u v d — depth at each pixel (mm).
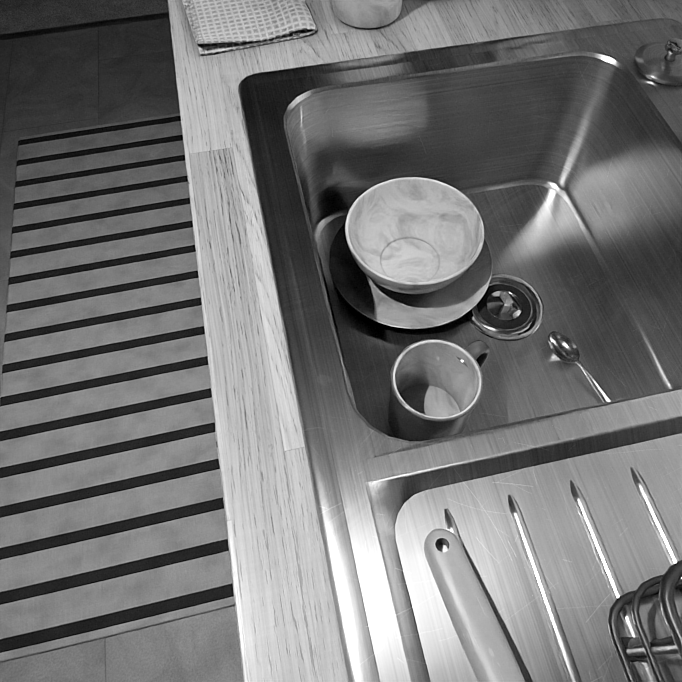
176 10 671
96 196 1738
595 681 349
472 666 337
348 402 430
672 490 405
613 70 631
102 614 1185
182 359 1471
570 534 390
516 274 699
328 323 463
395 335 657
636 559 383
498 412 612
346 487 399
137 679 1133
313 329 460
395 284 608
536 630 362
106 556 1240
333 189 713
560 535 390
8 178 1779
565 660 352
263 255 499
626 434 420
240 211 523
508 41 638
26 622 1177
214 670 1141
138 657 1151
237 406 430
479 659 335
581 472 411
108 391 1427
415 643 356
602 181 688
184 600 1199
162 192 1747
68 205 1720
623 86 627
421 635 360
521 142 719
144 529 1267
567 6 678
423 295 676
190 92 601
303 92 599
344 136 655
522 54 630
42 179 1771
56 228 1678
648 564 381
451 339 655
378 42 643
